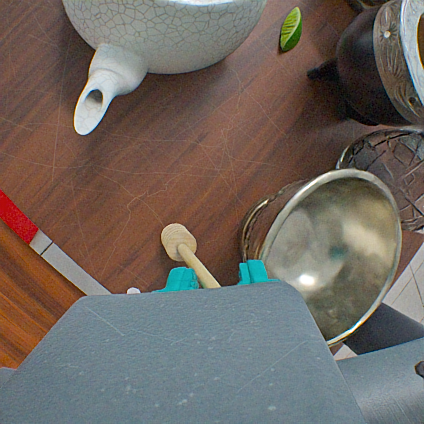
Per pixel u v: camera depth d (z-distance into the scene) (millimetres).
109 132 178
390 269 181
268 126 215
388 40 130
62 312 228
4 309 172
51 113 162
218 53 149
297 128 224
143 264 202
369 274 196
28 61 150
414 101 138
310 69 215
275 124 217
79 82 165
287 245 214
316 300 209
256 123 211
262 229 153
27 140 160
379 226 188
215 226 216
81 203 180
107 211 187
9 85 148
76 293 265
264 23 198
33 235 810
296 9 194
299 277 219
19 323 176
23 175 163
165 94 185
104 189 184
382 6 139
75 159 174
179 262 211
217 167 208
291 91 216
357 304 191
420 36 165
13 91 150
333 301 204
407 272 1514
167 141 192
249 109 208
